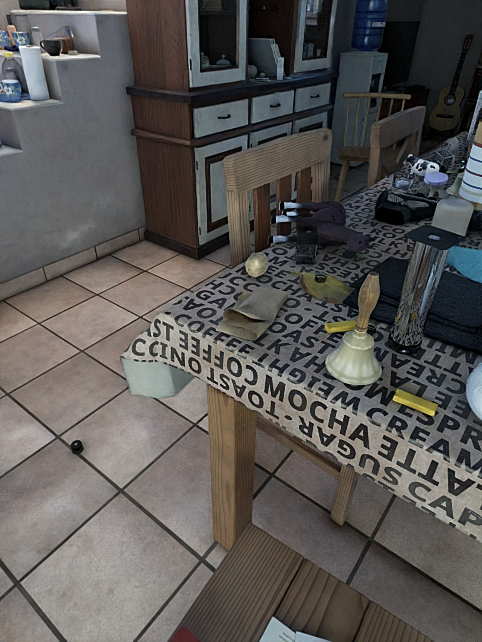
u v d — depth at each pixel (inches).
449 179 56.36
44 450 57.82
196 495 52.53
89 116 89.35
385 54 152.66
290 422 26.36
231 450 37.05
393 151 118.40
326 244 38.39
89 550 47.08
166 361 31.70
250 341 27.68
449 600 43.43
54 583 44.37
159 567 45.69
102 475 54.81
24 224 86.60
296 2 102.66
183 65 84.36
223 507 42.94
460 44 194.76
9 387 67.53
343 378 24.61
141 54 89.57
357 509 51.25
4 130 82.04
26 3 94.67
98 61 86.78
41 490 52.96
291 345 27.48
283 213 44.14
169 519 50.01
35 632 40.90
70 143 88.18
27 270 90.61
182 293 91.10
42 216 88.98
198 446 58.52
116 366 71.76
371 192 51.70
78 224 96.29
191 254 103.81
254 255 33.71
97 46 86.06
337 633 25.74
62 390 67.07
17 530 48.87
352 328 28.83
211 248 106.08
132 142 99.86
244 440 37.42
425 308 24.94
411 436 21.54
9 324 81.27
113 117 93.77
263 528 49.23
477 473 19.98
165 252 106.77
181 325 29.44
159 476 54.66
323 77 117.41
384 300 31.13
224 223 107.32
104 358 73.42
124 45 89.96
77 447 56.84
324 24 118.00
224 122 94.71
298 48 108.14
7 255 86.12
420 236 23.32
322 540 48.18
